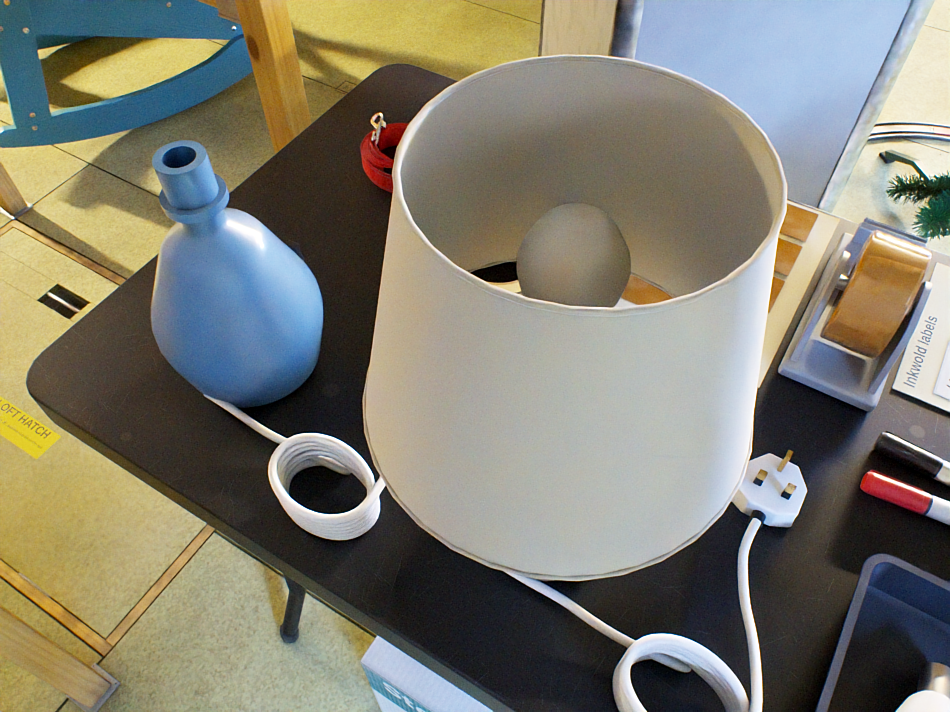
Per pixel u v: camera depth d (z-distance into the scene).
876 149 2.042
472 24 2.429
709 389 0.345
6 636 0.991
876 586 0.577
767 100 1.046
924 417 0.675
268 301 0.608
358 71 2.282
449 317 0.327
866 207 1.910
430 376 0.359
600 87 0.411
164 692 1.248
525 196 0.495
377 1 2.518
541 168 0.472
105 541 1.406
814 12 0.949
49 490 1.469
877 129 2.075
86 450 1.521
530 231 0.388
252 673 1.264
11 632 0.996
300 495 0.637
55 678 1.116
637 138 0.435
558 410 0.332
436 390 0.361
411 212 0.431
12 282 1.792
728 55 0.983
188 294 0.587
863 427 0.670
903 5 0.956
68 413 0.688
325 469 0.651
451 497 0.402
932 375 0.700
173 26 2.028
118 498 1.457
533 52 2.332
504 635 0.567
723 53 0.979
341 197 0.854
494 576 0.594
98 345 0.733
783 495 0.599
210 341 0.605
